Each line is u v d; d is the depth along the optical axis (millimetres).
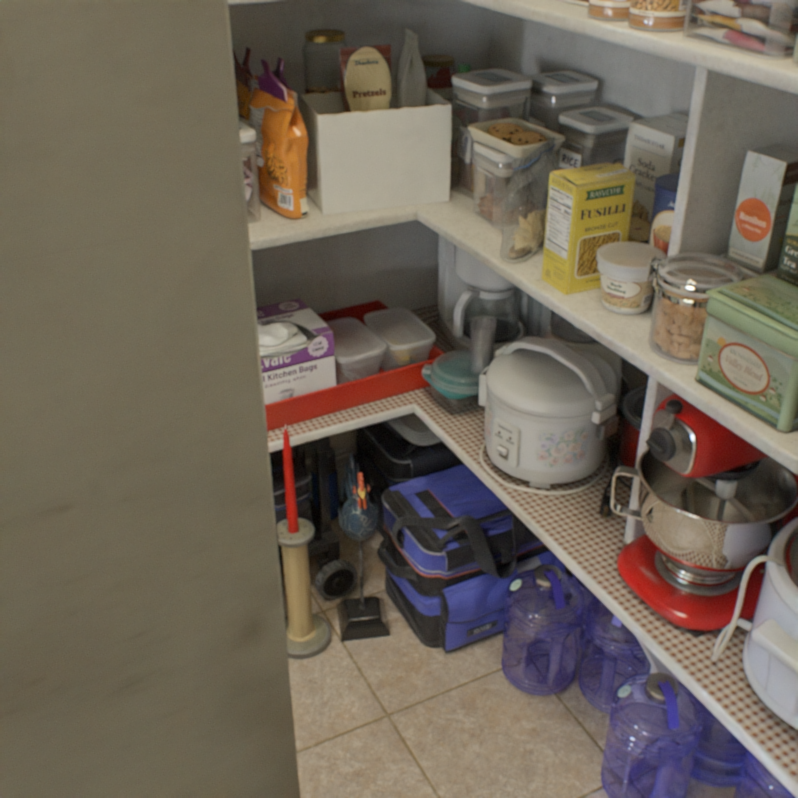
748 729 1251
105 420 243
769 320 1080
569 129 1705
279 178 1683
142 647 283
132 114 212
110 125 211
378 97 1753
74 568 258
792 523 1293
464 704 1921
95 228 219
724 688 1310
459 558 1915
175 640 289
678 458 1296
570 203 1366
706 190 1270
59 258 218
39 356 226
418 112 1688
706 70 1175
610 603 1463
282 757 343
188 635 291
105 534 258
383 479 2234
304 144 1652
